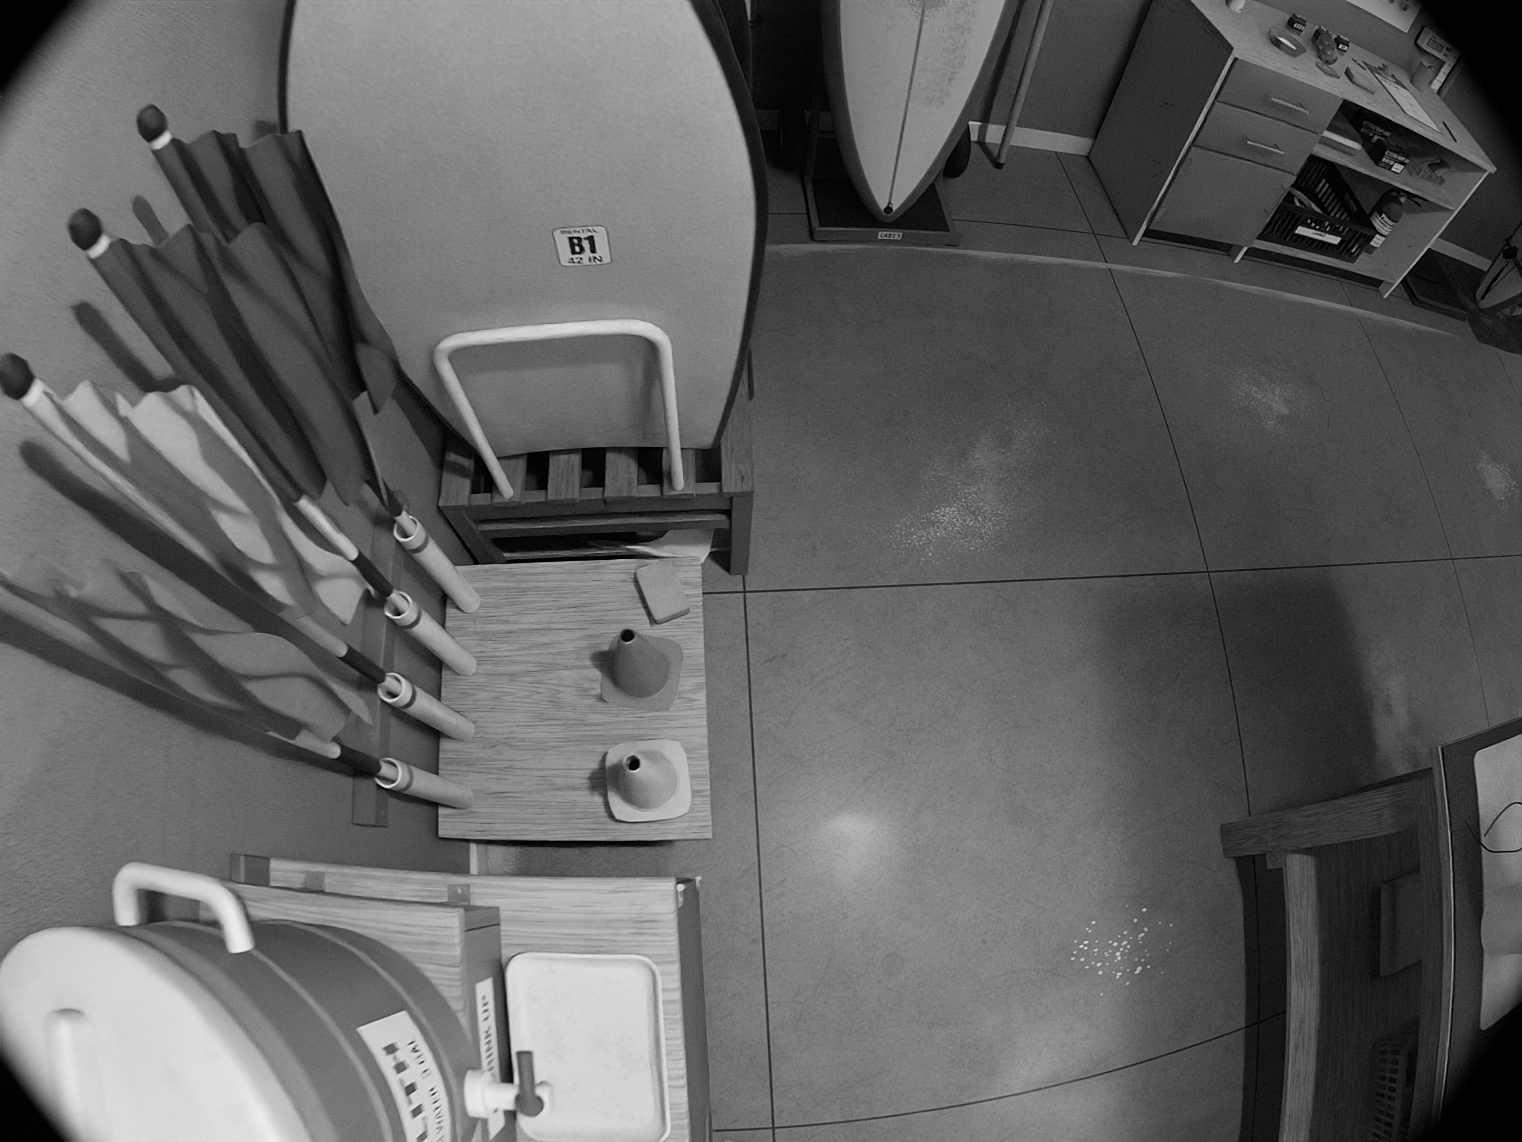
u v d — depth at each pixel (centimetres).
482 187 72.3
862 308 211.2
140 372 54.9
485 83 59.1
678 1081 65.7
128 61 41.9
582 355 107.9
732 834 160.5
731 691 171.8
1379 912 124.9
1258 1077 135.3
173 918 53.8
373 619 108.5
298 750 85.2
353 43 51.5
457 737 130.4
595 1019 67.4
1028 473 193.5
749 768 165.7
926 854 159.4
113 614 35.1
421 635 115.3
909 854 159.4
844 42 166.0
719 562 182.6
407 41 52.8
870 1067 141.8
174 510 48.7
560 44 56.2
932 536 186.3
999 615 179.4
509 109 62.6
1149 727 169.9
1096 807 163.0
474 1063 51.3
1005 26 159.6
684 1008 78.1
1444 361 224.4
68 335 43.8
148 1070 23.5
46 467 42.8
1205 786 164.4
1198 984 146.3
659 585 142.6
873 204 213.5
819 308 210.6
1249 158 181.1
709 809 131.7
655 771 114.5
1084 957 150.3
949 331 209.3
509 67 57.8
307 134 60.3
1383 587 185.1
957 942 152.2
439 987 55.2
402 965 52.3
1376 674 174.9
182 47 49.2
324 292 63.1
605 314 98.1
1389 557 188.9
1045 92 220.6
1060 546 186.3
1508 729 88.4
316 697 59.3
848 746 167.9
